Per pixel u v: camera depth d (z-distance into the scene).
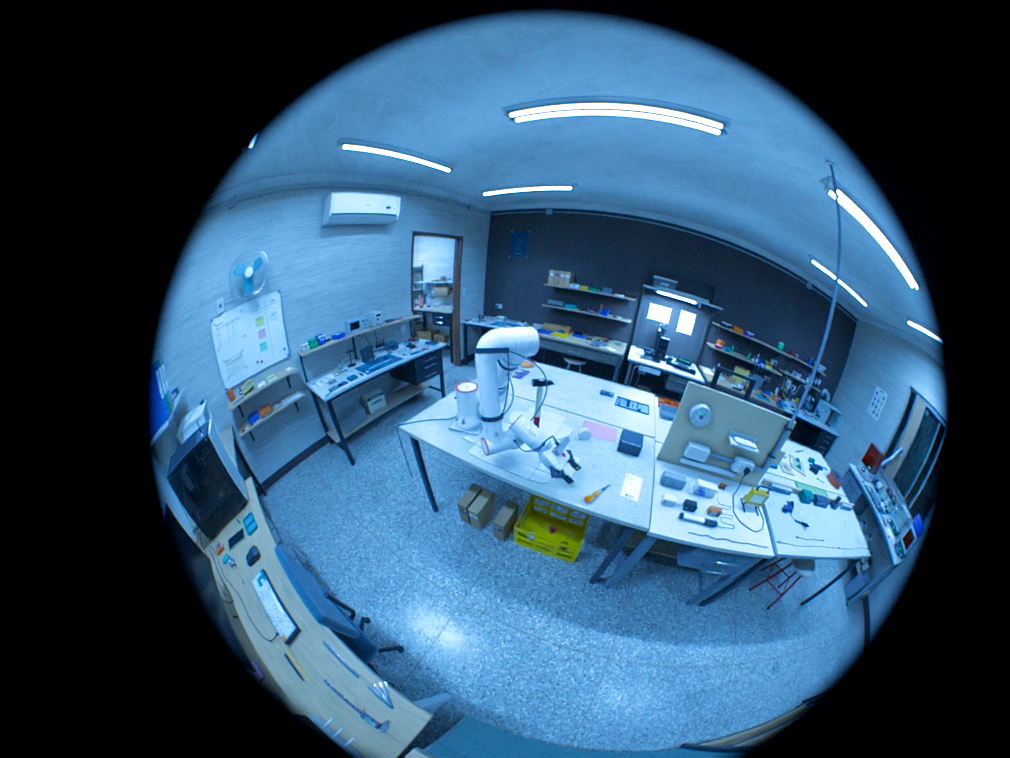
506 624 0.987
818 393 2.266
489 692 0.603
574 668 0.776
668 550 1.309
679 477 1.019
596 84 0.375
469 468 2.016
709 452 1.031
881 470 0.788
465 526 1.527
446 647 0.792
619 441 1.213
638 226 2.526
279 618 0.198
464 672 0.684
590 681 0.700
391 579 1.054
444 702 0.443
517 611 1.067
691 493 1.011
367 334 2.089
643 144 0.884
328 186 0.858
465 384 1.181
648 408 1.657
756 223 1.337
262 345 0.973
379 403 2.240
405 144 0.836
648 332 3.170
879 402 0.984
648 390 3.287
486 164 1.469
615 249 2.801
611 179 1.627
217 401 0.590
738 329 2.397
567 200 2.519
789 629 0.604
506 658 0.804
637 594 1.186
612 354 2.896
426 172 1.453
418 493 1.687
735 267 2.243
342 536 1.172
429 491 1.452
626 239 2.678
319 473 1.552
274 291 0.922
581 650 0.875
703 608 1.028
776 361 2.489
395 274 2.132
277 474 1.279
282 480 1.309
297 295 1.170
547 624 1.013
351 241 1.446
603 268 2.991
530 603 1.121
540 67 0.270
